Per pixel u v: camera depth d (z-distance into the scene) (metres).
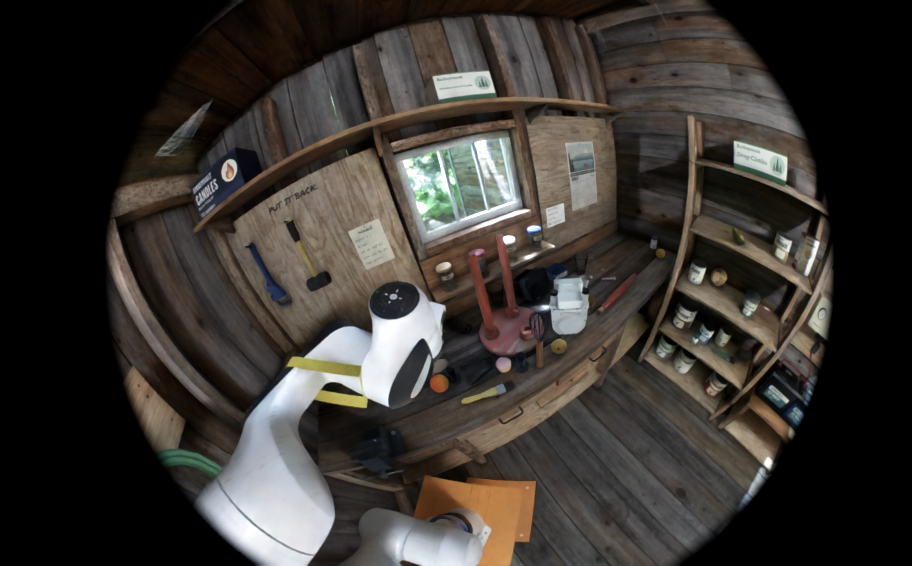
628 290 0.973
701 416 0.700
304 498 0.066
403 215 0.869
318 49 0.408
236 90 0.270
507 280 0.912
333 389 0.862
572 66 0.895
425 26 0.555
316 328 0.872
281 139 0.543
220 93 0.209
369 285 0.914
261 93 0.409
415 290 0.284
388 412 0.733
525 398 0.688
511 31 0.683
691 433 0.656
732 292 0.650
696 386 0.852
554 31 0.732
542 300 1.110
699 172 0.669
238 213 0.585
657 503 0.402
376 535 0.147
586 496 0.682
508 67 0.798
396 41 0.559
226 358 0.427
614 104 0.989
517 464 1.024
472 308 1.198
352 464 0.523
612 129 1.122
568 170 1.097
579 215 1.271
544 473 0.918
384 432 0.619
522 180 1.064
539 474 0.921
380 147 0.666
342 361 0.243
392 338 0.248
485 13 0.585
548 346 0.856
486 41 0.656
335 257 0.801
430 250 0.983
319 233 0.734
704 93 0.388
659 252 1.073
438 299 0.966
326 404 0.782
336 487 0.548
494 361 0.866
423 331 0.291
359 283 0.890
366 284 0.906
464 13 0.561
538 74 0.865
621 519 0.439
